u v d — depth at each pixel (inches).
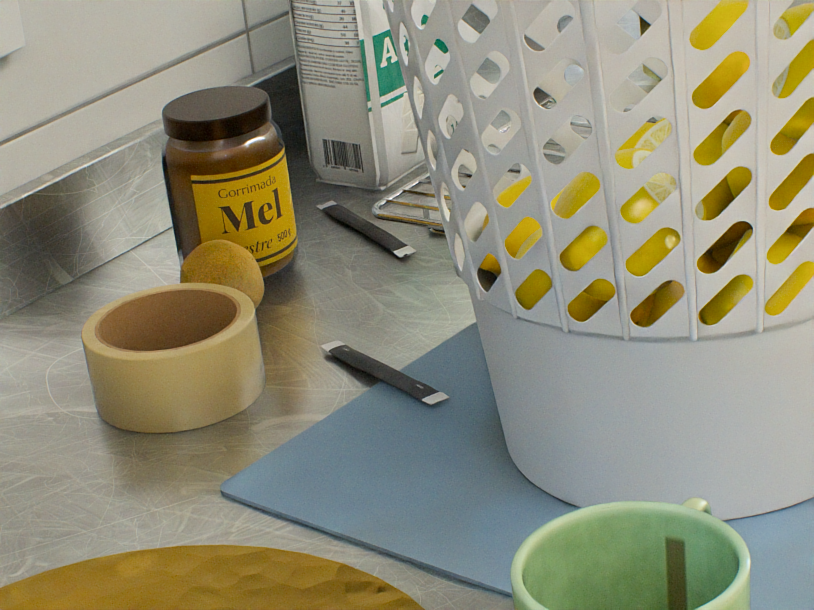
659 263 31.93
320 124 51.83
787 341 33.09
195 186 45.54
